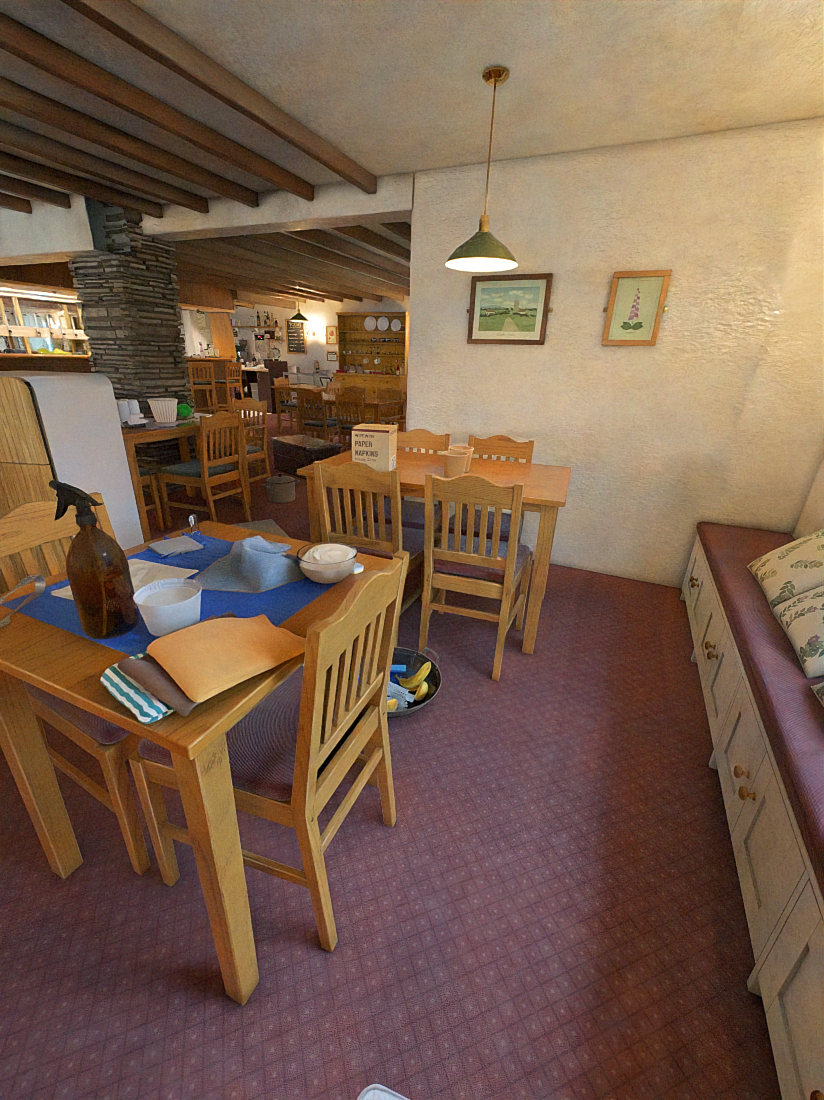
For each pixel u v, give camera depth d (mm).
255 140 2330
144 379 3872
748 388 2364
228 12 1461
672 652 2184
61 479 2210
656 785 1493
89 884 1168
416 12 1429
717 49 1558
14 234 3612
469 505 1730
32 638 859
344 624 806
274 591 1053
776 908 961
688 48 1555
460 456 2030
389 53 1626
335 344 9678
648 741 1665
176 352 4072
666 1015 969
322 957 1042
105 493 2500
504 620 1870
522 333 2698
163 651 739
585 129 2113
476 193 2572
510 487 1637
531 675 1994
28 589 1029
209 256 5379
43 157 2417
